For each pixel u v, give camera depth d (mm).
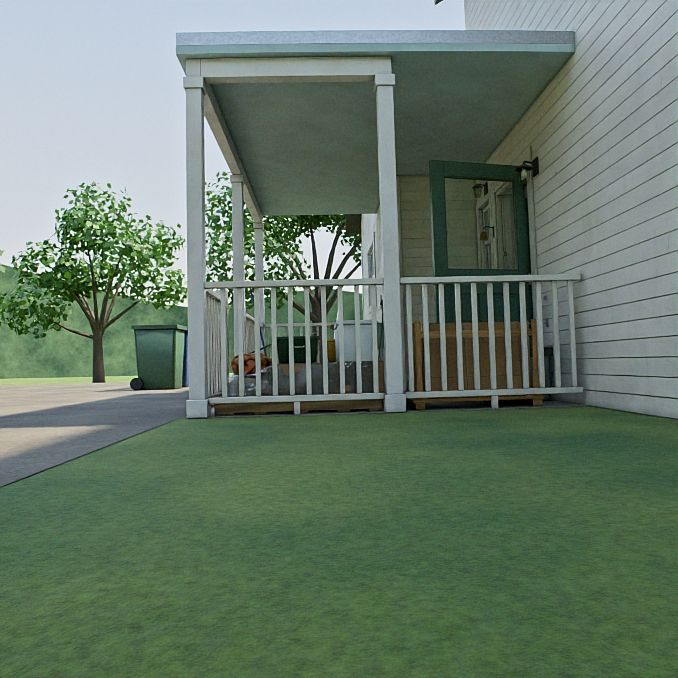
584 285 4092
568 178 4299
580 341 4181
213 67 4067
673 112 2984
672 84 2981
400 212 6793
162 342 9226
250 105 4856
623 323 3570
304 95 4703
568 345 4388
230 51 4015
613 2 3537
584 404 4139
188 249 3996
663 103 3068
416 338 4146
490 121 5312
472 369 4240
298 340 4171
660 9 3051
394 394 3991
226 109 4917
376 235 8611
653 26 3124
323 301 4049
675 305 3029
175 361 9263
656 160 3158
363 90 4643
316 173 6668
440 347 4090
